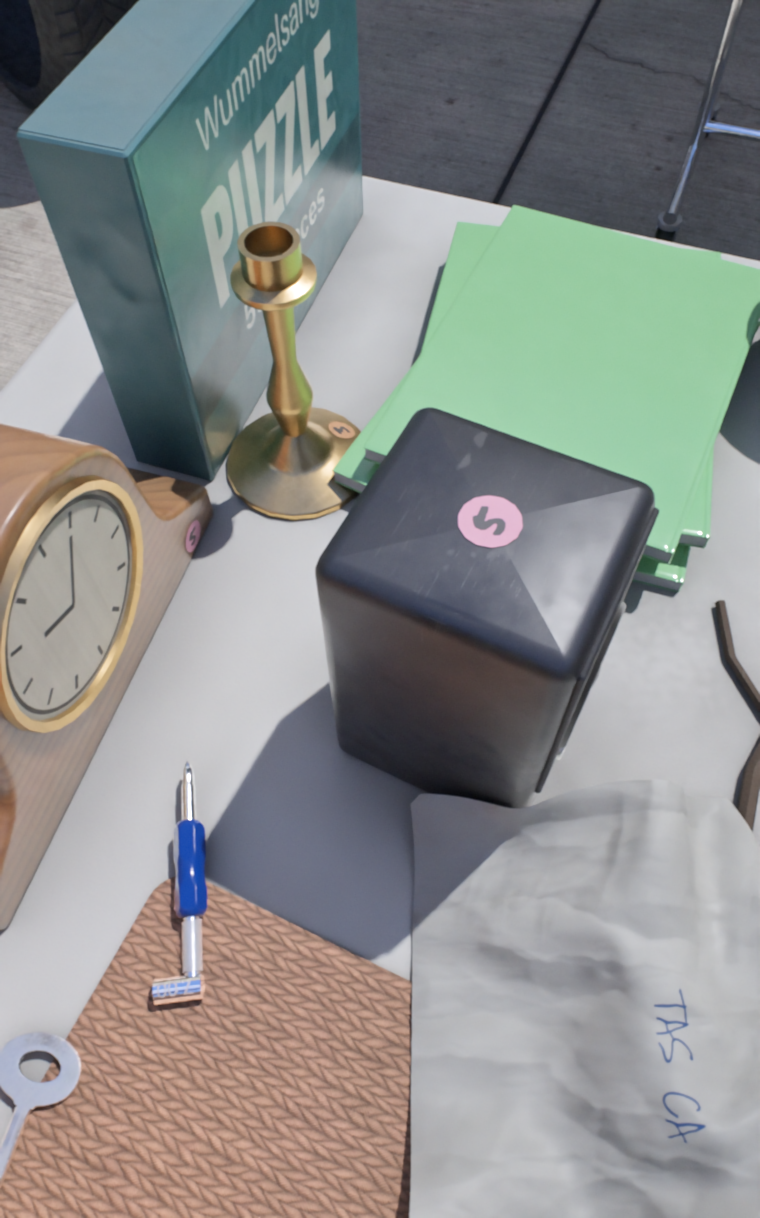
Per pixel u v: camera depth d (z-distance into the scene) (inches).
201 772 17.03
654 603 18.77
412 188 26.26
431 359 20.55
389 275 24.25
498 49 84.36
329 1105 14.04
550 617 11.34
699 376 20.12
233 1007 14.80
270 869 16.05
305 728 17.45
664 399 19.78
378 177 74.53
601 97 79.92
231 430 20.83
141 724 17.56
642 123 77.75
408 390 20.07
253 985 14.97
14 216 72.79
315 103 20.27
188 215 16.27
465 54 84.02
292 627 18.63
